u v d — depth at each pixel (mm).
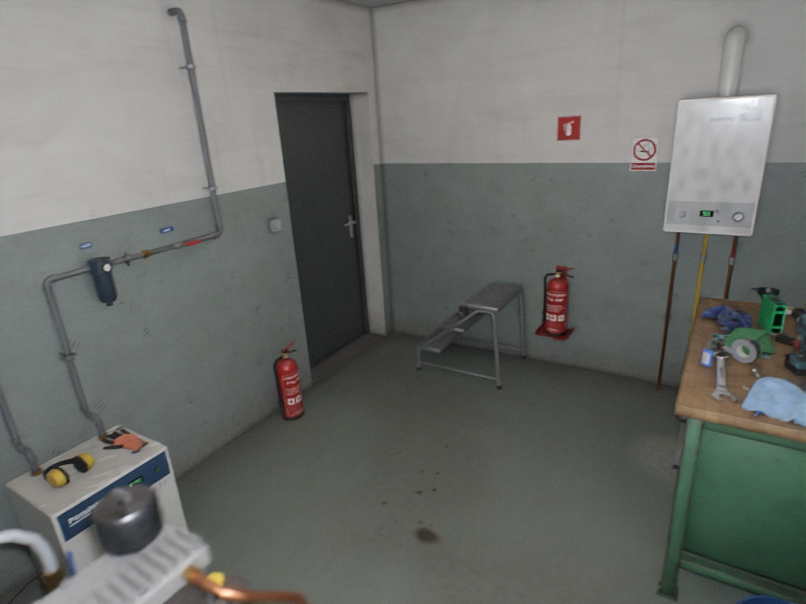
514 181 3685
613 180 3340
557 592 2105
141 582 835
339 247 4225
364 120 4034
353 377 3939
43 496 1990
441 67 3698
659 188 3215
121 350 2547
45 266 2208
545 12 3234
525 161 3599
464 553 2316
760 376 1914
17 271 2122
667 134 3100
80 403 2332
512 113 3540
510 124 3571
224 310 3054
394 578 2212
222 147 2888
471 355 4179
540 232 3705
